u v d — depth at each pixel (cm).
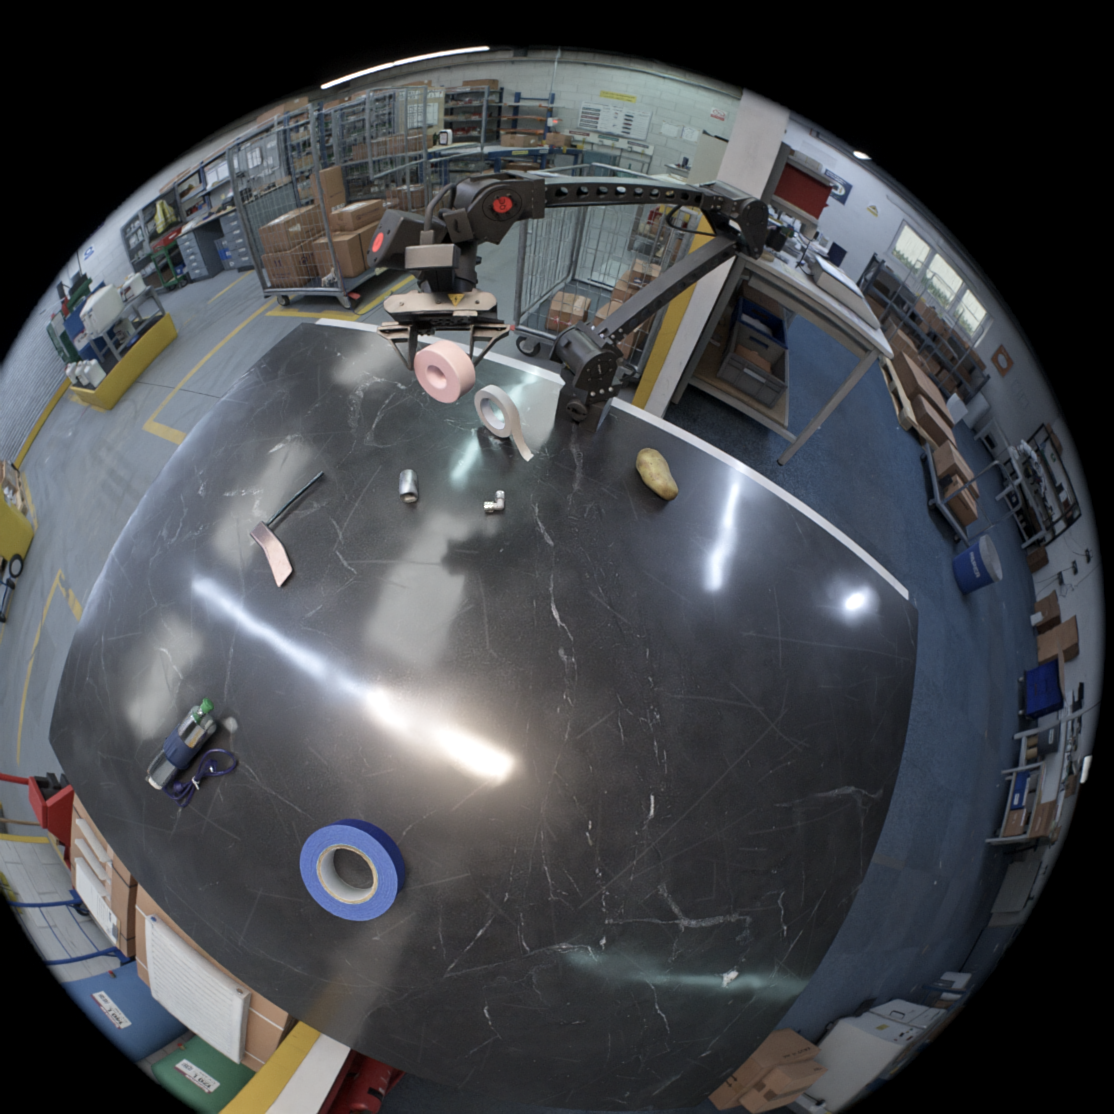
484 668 56.8
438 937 45.9
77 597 121.5
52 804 60.0
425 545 61.3
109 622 53.4
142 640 53.4
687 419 164.4
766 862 50.8
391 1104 71.8
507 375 72.6
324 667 55.2
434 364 35.5
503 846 50.4
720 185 25.5
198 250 164.9
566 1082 37.2
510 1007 42.8
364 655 56.2
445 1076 36.7
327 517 61.7
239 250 178.2
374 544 60.8
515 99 154.5
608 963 45.8
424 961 44.5
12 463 120.3
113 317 100.3
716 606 61.7
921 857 112.5
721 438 163.2
